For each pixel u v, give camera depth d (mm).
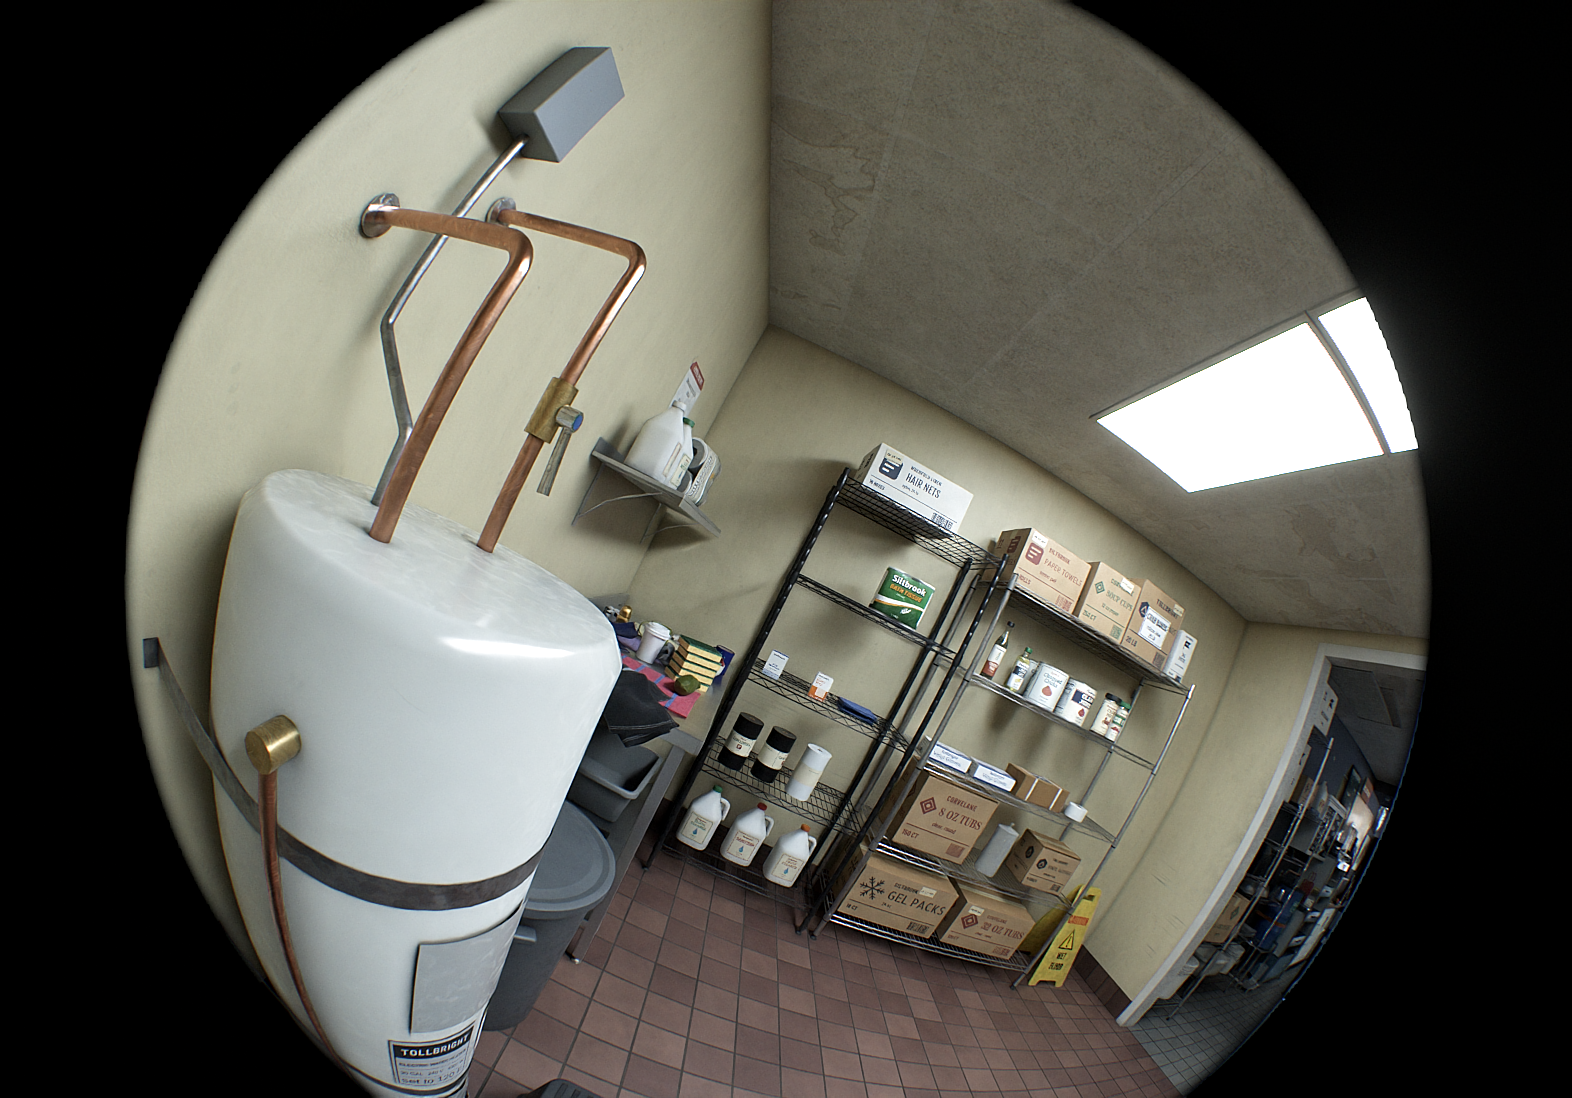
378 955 317
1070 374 1694
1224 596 2561
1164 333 1187
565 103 452
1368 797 2690
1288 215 447
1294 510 1400
